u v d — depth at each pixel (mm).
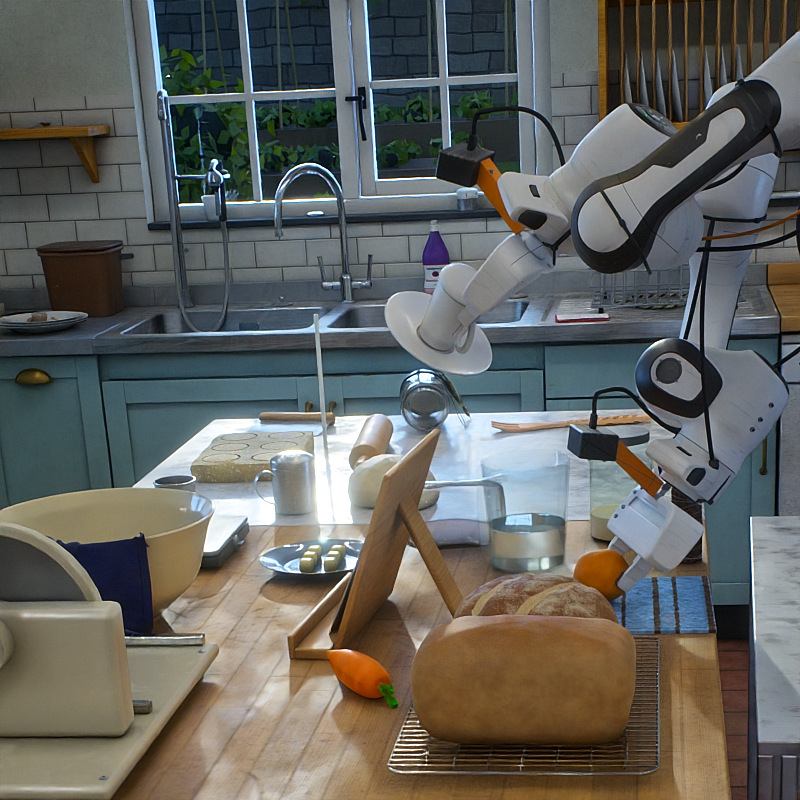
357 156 4988
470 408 4512
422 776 1636
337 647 1968
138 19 4925
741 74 4494
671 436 3029
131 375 4611
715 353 2061
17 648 1666
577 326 4372
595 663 1593
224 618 2146
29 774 1614
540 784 1604
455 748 1699
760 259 4859
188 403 4605
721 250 1949
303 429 3228
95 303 4906
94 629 1649
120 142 4977
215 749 1729
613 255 1827
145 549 2012
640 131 1874
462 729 1638
